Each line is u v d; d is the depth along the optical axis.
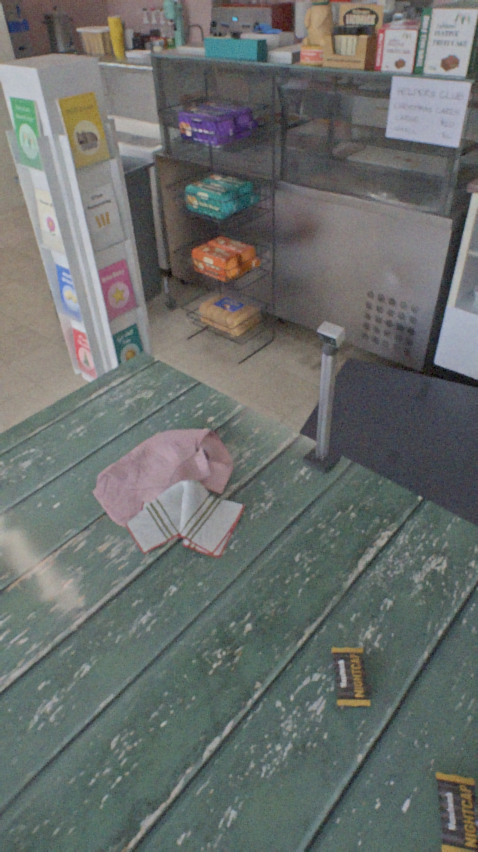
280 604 0.943
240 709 0.815
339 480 1.154
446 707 0.804
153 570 1.006
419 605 0.929
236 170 2.897
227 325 3.034
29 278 3.926
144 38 5.317
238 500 1.125
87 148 1.603
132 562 1.022
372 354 3.008
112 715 0.817
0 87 4.569
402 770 0.746
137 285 1.942
